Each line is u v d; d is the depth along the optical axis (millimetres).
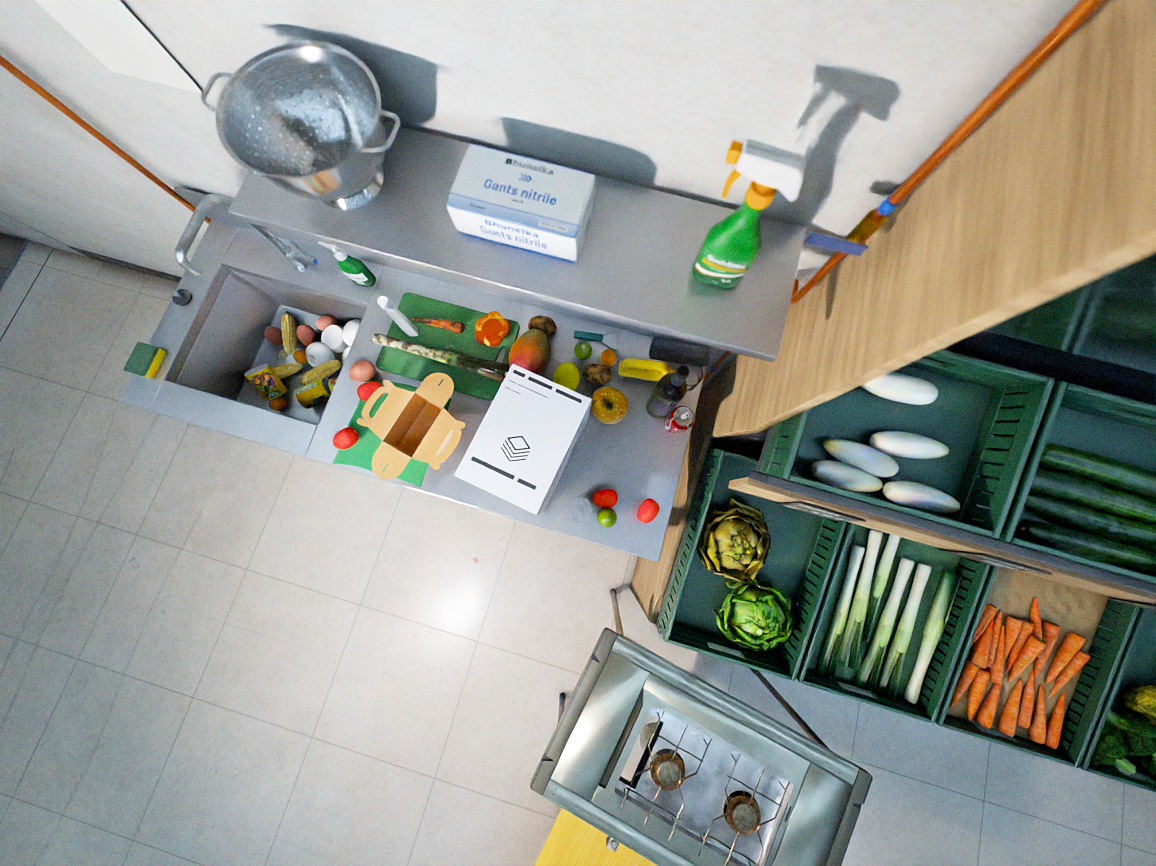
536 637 1872
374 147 563
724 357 1158
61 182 1380
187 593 1908
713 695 1189
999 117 424
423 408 1157
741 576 1177
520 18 511
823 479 773
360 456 1133
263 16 605
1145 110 287
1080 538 741
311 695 1829
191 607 1897
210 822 1741
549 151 693
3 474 2008
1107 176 300
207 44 680
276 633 1876
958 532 772
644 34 490
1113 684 1101
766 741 1167
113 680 1841
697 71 513
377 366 1170
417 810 1748
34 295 2180
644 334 1191
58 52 795
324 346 1379
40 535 1956
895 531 921
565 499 1113
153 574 1923
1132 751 1111
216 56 698
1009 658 1158
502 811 1747
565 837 1368
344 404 1161
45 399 2077
